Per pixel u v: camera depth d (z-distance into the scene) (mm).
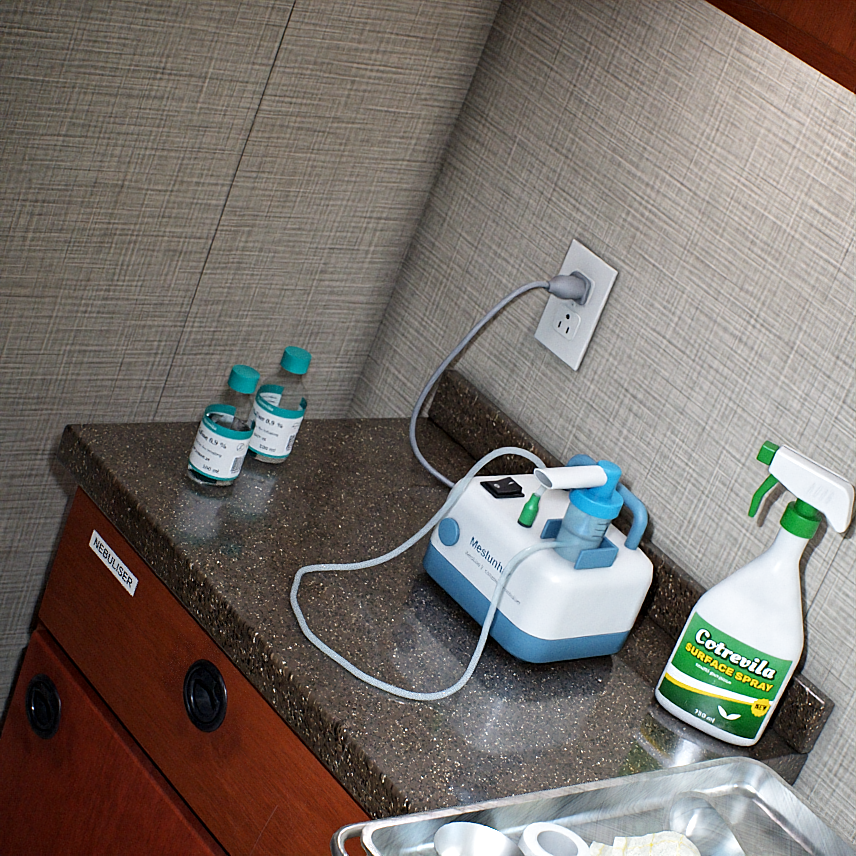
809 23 1627
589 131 2246
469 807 1642
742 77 2094
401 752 1809
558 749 1898
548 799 1692
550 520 1993
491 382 2361
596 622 2016
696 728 2012
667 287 2172
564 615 1981
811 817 1806
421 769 1797
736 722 1993
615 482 1960
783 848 1789
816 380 2037
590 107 2245
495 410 2337
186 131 2184
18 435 2265
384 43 2274
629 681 2047
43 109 2066
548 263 2294
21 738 2207
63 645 2142
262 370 2425
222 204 2263
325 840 1846
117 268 2226
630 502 2041
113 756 2082
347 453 2262
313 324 2433
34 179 2104
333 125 2294
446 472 2303
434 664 1952
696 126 2139
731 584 1972
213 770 1962
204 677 1962
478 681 1953
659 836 1673
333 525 2115
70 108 2084
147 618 2033
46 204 2129
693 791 1753
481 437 2345
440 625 2017
